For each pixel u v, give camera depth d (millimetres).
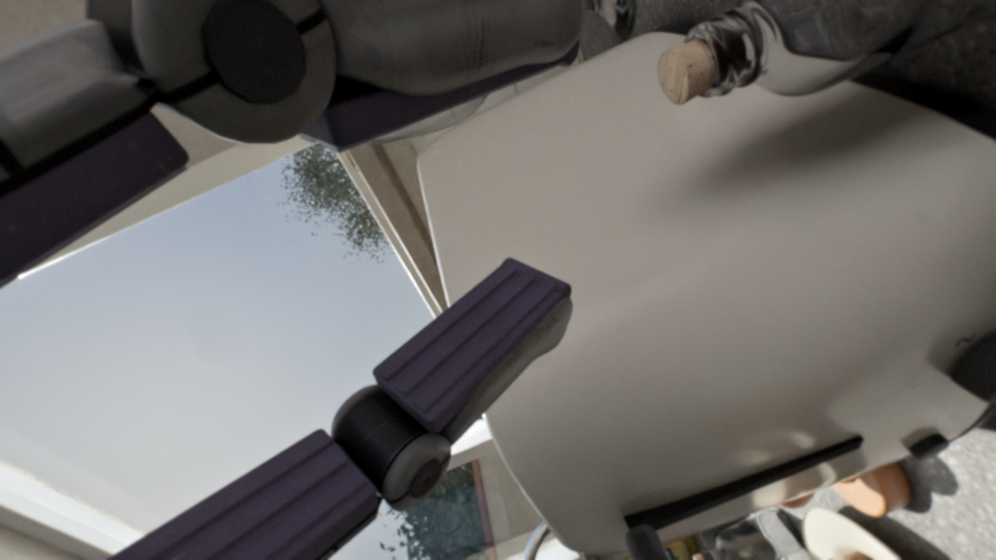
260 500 54
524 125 233
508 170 204
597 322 131
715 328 123
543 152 204
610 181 168
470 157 230
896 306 118
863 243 121
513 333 71
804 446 145
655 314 127
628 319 129
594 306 133
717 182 147
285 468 58
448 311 77
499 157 217
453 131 272
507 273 82
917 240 119
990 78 134
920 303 118
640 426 126
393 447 60
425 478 62
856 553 299
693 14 255
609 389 125
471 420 68
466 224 187
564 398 127
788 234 127
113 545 930
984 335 125
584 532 165
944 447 164
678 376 123
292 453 60
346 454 61
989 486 193
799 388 124
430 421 60
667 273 132
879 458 168
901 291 118
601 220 154
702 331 123
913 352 124
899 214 122
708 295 126
